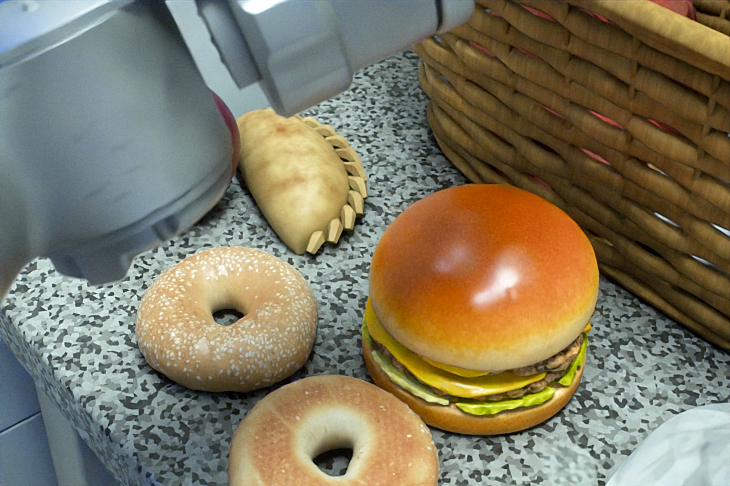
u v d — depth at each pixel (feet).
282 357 1.580
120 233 0.915
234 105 2.260
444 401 1.511
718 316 1.662
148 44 0.895
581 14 1.517
